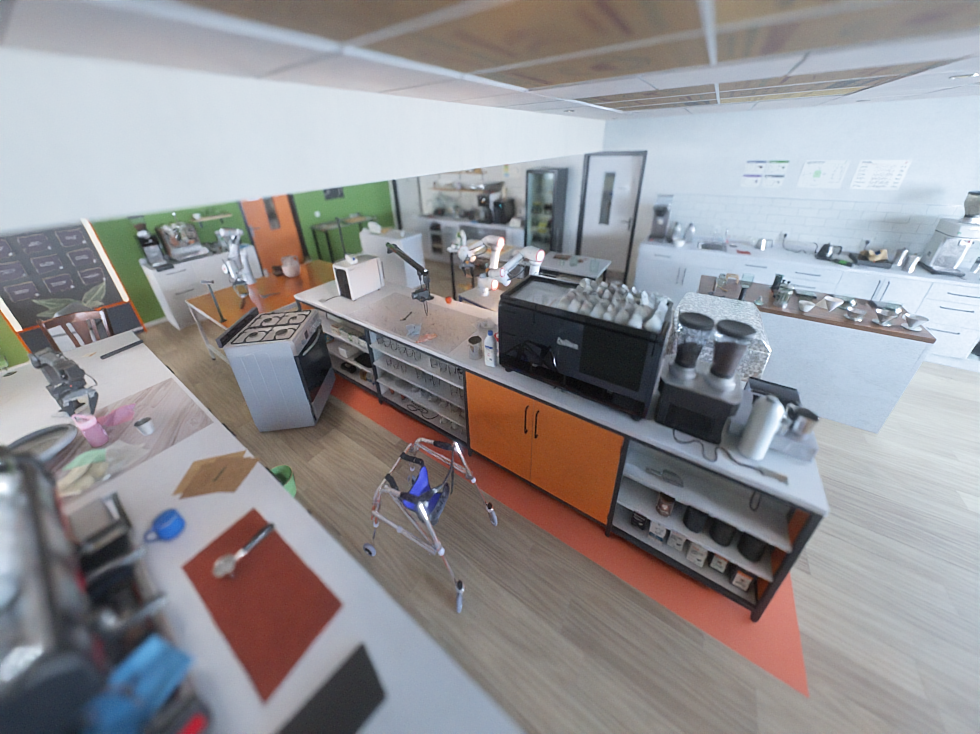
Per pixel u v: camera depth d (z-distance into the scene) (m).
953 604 1.841
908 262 3.643
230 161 1.300
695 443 1.721
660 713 1.529
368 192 8.050
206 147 1.231
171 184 1.171
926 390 3.341
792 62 1.389
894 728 1.467
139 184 1.106
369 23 0.805
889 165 3.770
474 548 2.180
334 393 3.616
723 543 1.787
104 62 0.993
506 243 6.360
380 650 1.054
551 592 1.953
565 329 1.890
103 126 1.017
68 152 0.972
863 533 2.180
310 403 3.311
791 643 1.723
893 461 2.642
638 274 5.167
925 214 3.754
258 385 2.912
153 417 2.031
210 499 1.536
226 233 3.858
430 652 1.046
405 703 0.952
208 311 3.639
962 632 1.738
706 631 1.776
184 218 5.289
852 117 3.803
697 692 1.582
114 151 1.045
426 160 2.177
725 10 0.811
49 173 0.951
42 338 4.223
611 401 1.935
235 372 2.833
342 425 3.192
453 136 2.348
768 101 3.076
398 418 3.249
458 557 2.136
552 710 1.548
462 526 2.309
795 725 1.484
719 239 4.920
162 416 2.036
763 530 1.628
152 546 1.360
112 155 1.044
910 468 2.583
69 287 4.330
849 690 1.571
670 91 2.225
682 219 5.114
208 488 1.583
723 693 1.577
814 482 1.507
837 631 1.758
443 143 2.278
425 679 0.993
